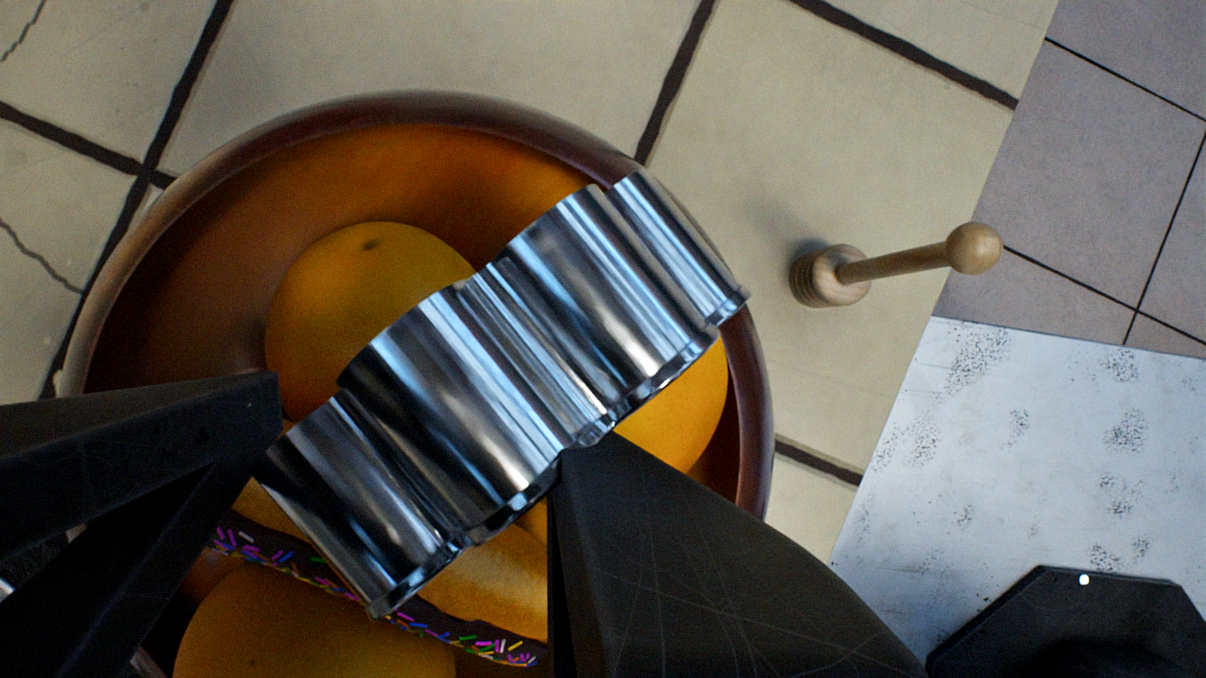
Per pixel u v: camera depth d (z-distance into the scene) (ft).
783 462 0.934
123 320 0.749
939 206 0.949
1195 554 1.535
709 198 0.925
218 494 0.345
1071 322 4.083
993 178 4.043
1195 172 4.139
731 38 0.926
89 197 0.867
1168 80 4.123
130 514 0.313
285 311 0.656
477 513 0.294
